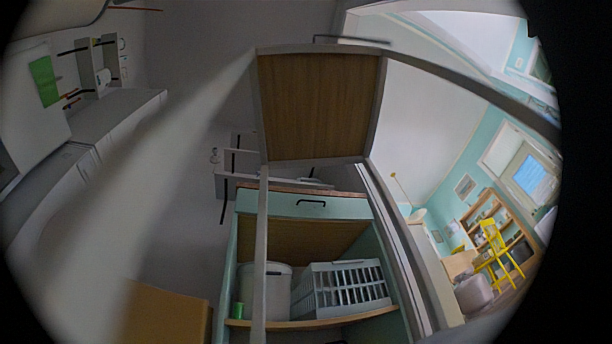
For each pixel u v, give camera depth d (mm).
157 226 1064
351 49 472
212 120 2267
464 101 2133
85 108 924
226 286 465
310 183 1281
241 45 1750
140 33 1477
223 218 1233
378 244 658
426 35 1624
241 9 1523
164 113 92
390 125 2488
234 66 229
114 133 800
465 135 2525
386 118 2424
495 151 2452
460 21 1424
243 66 295
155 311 323
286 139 688
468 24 1412
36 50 306
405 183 3230
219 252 1028
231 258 552
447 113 2297
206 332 373
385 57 460
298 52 487
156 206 69
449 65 1840
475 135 2390
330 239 812
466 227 2230
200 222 1172
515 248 1092
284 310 539
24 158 347
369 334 502
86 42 755
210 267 937
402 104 2279
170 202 1246
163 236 1020
